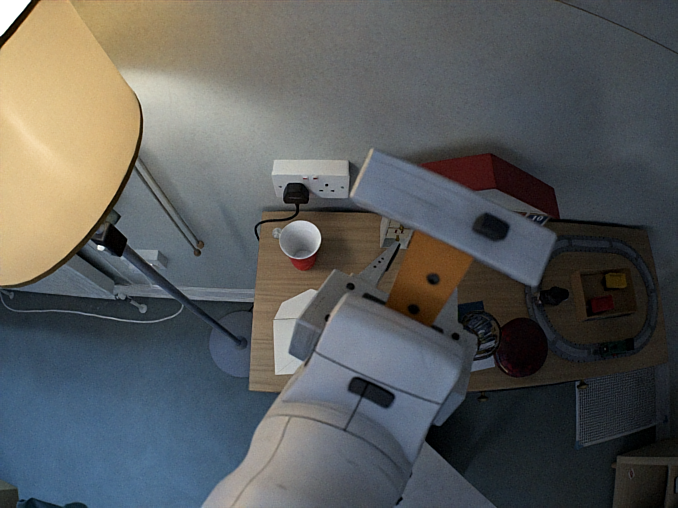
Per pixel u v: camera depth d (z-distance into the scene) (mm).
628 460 1165
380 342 167
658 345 779
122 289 1593
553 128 603
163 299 1635
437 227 162
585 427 1298
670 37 339
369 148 707
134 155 377
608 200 810
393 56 498
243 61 509
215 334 1564
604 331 800
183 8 408
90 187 323
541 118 584
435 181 162
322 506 141
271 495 141
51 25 217
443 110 598
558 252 870
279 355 789
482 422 1449
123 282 1544
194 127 646
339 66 521
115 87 338
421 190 163
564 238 883
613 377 1487
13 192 246
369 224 898
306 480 151
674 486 839
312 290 836
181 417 1456
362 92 571
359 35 465
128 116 364
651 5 305
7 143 218
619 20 353
